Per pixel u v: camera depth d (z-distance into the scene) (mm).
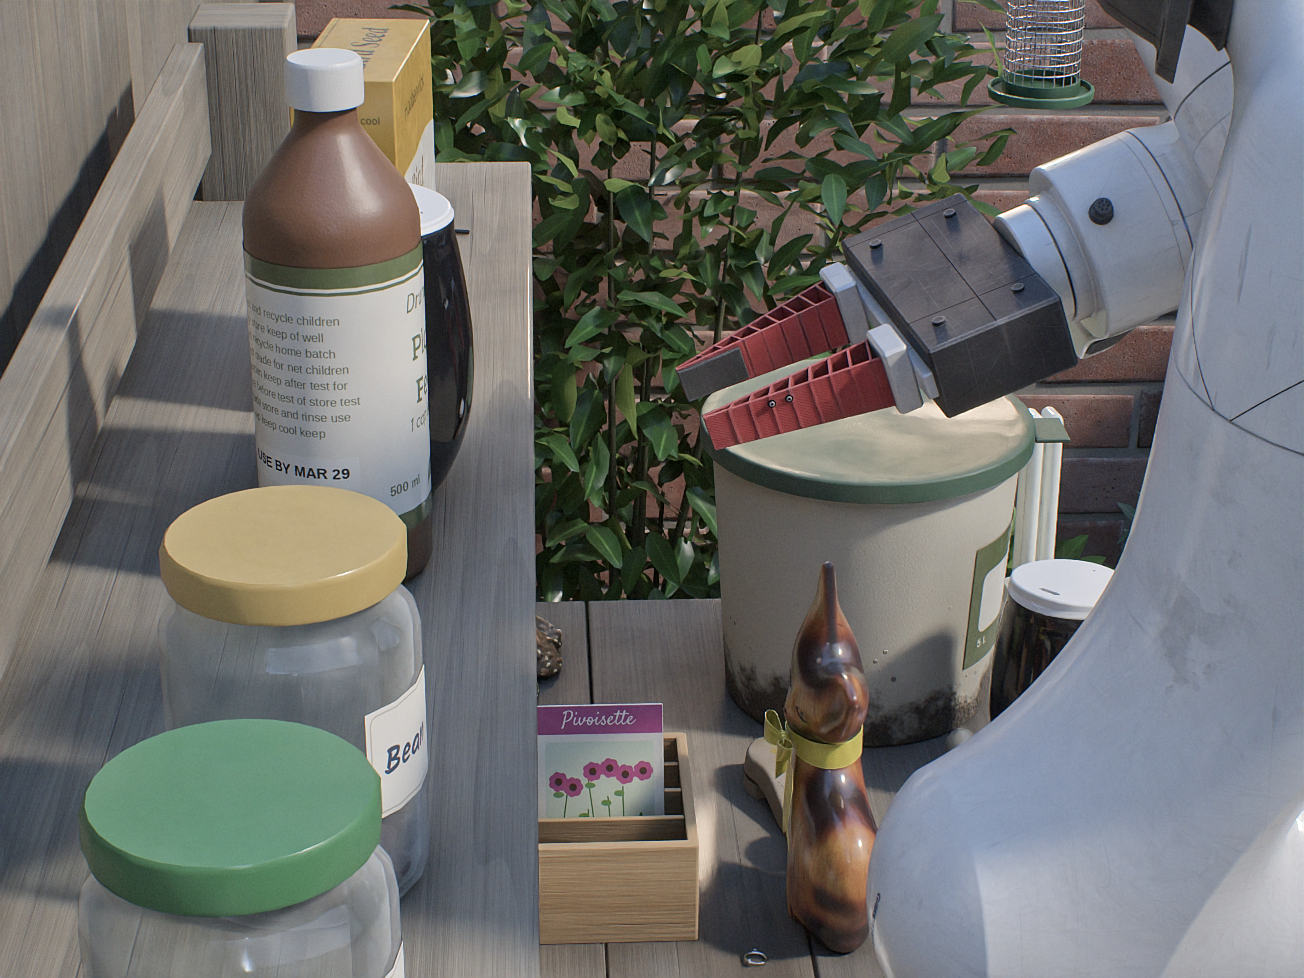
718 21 2021
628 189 2063
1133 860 749
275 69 1513
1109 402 2631
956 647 1555
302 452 1017
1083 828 754
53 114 1330
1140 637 745
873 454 1519
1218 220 687
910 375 1140
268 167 997
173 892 627
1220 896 750
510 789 903
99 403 1125
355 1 2423
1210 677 727
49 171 1327
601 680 1649
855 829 1332
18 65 1234
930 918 773
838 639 1345
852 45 2196
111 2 1513
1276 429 681
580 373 2592
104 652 999
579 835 1380
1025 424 1556
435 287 1081
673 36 2045
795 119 2080
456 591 1050
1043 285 1133
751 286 2057
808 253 2549
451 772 914
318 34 2434
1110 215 1140
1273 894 764
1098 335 1192
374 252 987
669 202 2518
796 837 1360
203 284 1404
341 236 979
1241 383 684
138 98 1624
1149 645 742
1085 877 754
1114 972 762
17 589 943
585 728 1398
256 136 1529
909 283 1174
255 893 627
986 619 1569
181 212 1395
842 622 1348
